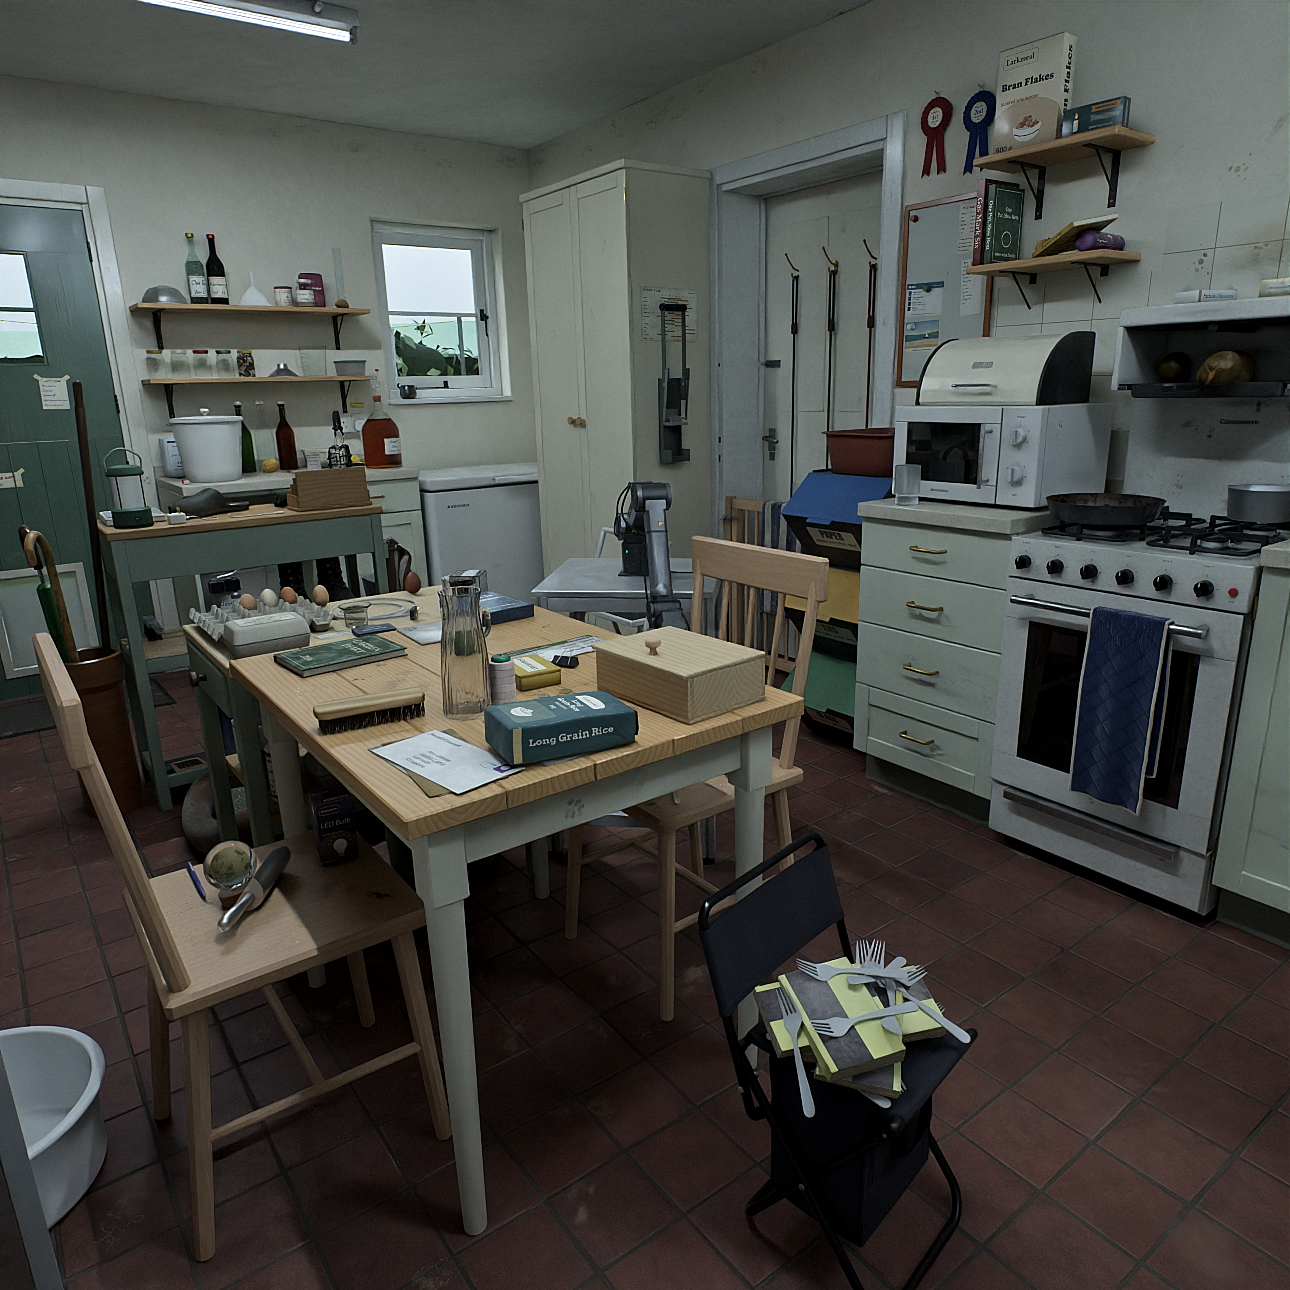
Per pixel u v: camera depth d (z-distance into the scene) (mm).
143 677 2739
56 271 3730
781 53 3367
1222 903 2137
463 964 1271
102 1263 1373
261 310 4015
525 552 4615
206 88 3725
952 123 2880
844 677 3098
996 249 2682
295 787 1864
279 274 4227
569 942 2135
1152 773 2074
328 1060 1776
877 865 2437
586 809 1361
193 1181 1344
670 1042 1803
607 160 4292
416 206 4534
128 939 2189
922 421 2596
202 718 2222
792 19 3166
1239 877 2029
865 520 2690
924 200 3008
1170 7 2345
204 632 2116
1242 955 2025
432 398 4756
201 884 1538
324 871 1581
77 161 3696
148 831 2733
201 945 1377
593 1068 1738
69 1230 1428
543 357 4235
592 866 2469
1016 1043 1775
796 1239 1381
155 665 2758
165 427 4079
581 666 1722
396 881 1543
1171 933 2110
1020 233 2734
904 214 3061
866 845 2542
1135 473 2542
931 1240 1374
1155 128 2425
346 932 1401
